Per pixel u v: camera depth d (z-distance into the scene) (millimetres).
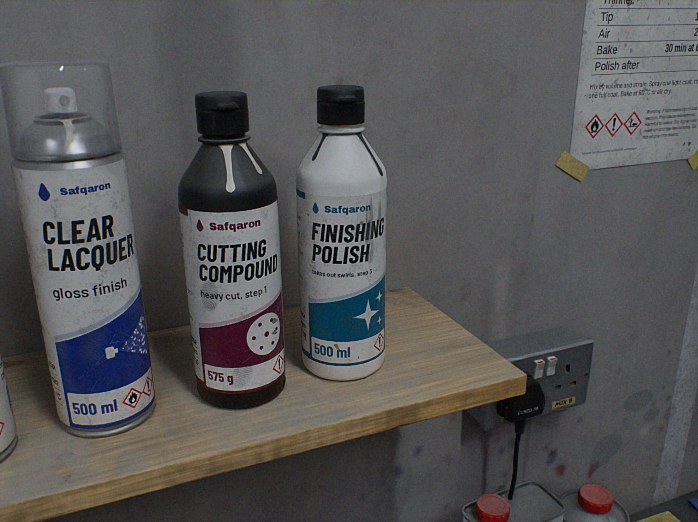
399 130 624
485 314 740
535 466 858
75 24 489
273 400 479
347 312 479
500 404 718
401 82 609
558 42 663
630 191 769
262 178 426
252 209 420
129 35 506
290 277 628
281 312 468
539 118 684
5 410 413
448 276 702
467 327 736
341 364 494
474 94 644
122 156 406
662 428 942
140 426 449
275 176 589
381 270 486
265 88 561
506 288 740
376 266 479
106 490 400
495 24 629
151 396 460
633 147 747
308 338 500
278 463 692
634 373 878
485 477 826
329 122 449
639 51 706
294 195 602
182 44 523
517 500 770
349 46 578
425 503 798
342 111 445
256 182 421
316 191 453
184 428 447
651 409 918
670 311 867
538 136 691
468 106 645
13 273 527
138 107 525
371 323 491
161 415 462
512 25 636
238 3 530
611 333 834
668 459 971
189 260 436
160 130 537
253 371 456
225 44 536
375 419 466
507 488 783
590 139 718
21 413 465
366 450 734
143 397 449
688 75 745
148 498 643
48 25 483
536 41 653
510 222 712
